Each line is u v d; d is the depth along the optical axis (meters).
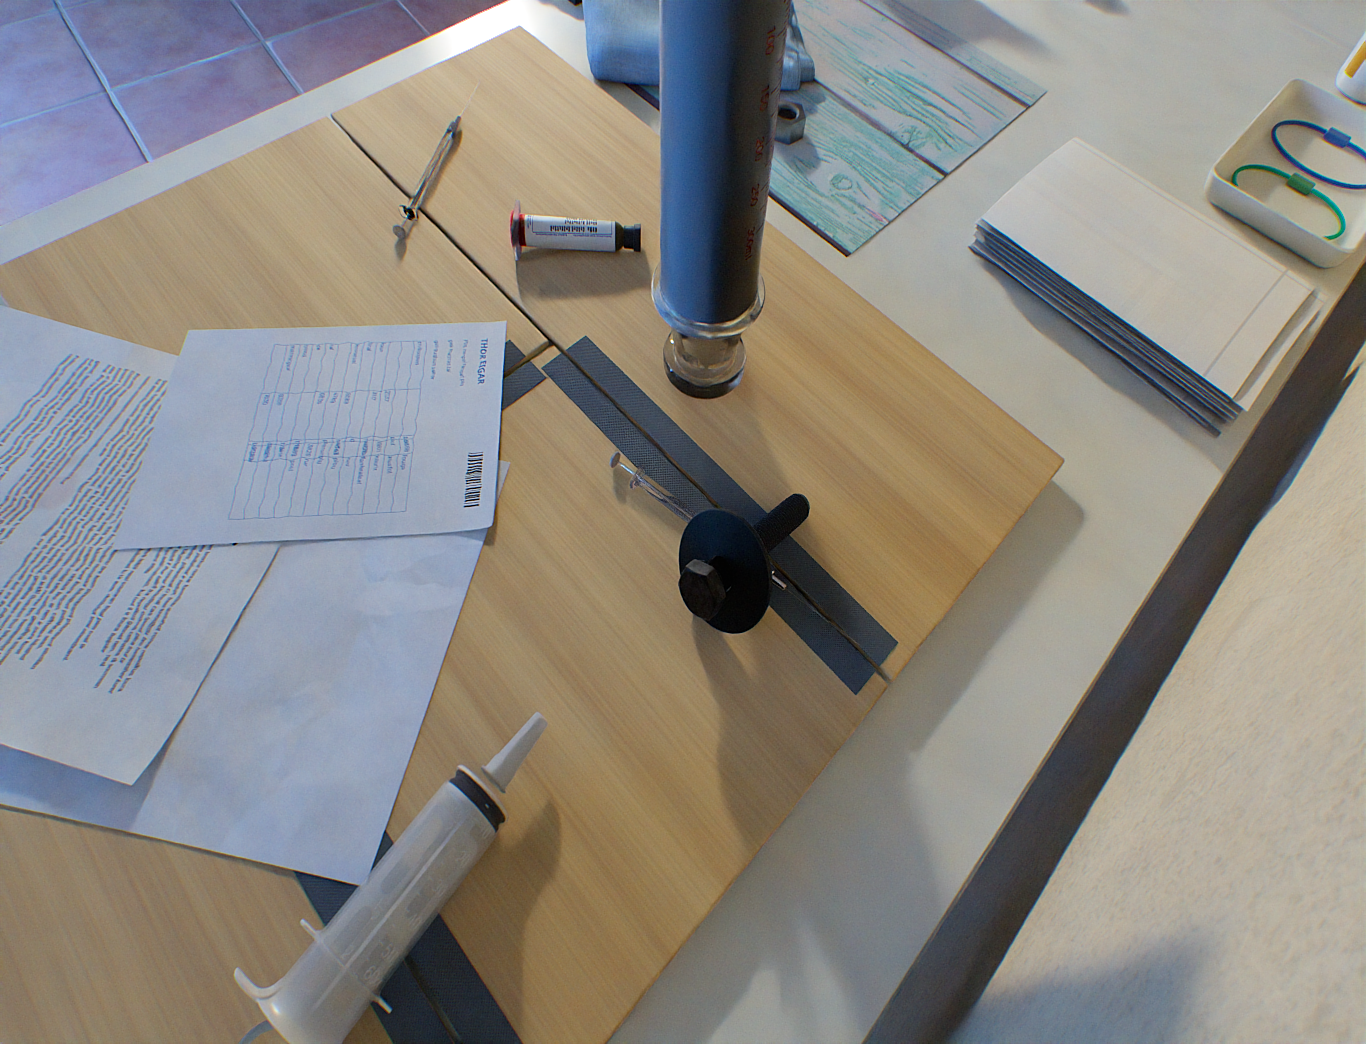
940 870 0.368
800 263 0.549
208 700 0.369
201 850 0.339
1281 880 0.194
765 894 0.358
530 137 0.599
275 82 2.078
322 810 0.349
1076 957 0.282
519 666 0.390
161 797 0.347
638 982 0.325
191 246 0.517
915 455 0.472
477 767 0.364
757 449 0.466
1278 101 0.694
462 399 0.468
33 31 2.106
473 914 0.334
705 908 0.341
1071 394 0.524
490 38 0.661
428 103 0.611
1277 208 0.637
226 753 0.358
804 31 0.725
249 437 0.443
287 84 2.078
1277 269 0.556
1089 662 0.427
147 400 0.452
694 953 0.344
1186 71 0.738
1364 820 0.180
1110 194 0.584
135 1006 0.310
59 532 0.406
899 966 0.347
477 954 0.326
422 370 0.478
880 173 0.627
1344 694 0.230
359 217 0.542
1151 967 0.225
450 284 0.516
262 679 0.376
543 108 0.618
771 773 0.372
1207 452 0.508
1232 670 0.341
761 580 0.376
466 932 0.330
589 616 0.406
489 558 0.418
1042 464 0.476
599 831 0.354
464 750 0.367
